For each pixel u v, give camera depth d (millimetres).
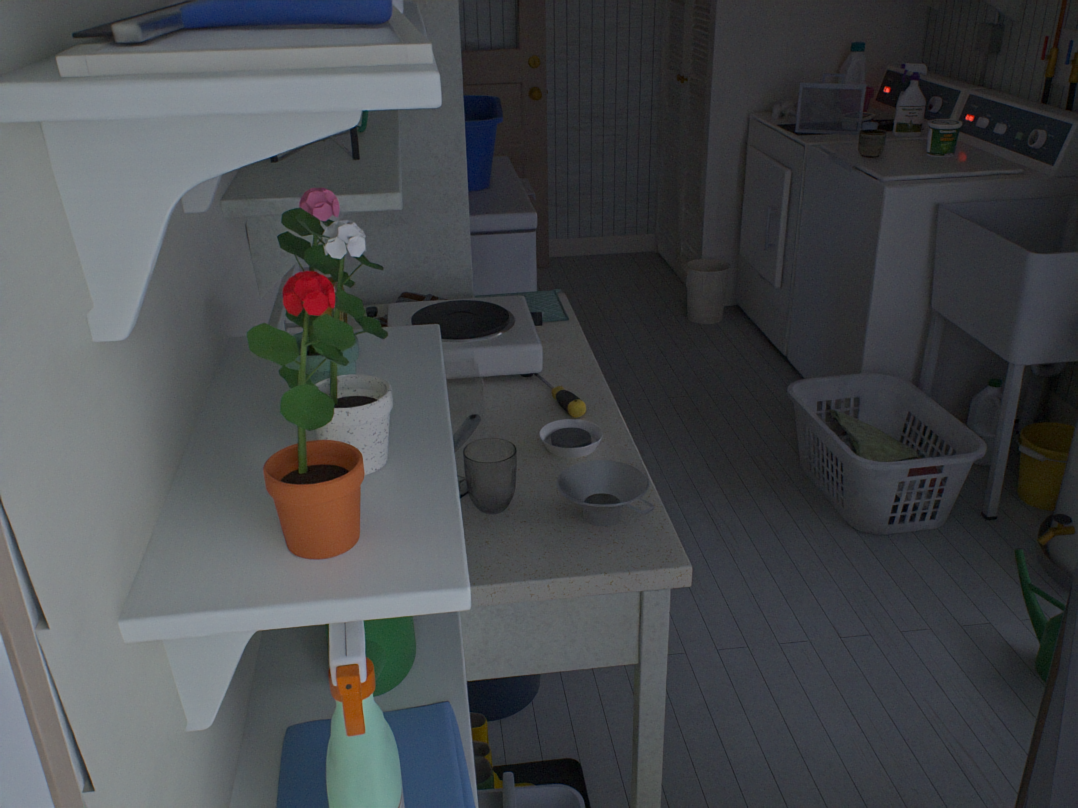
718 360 4315
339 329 660
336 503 688
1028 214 3302
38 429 549
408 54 549
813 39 4411
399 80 528
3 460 503
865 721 2381
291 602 664
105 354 671
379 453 813
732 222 4728
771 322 4393
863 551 3010
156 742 716
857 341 3540
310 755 978
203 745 852
